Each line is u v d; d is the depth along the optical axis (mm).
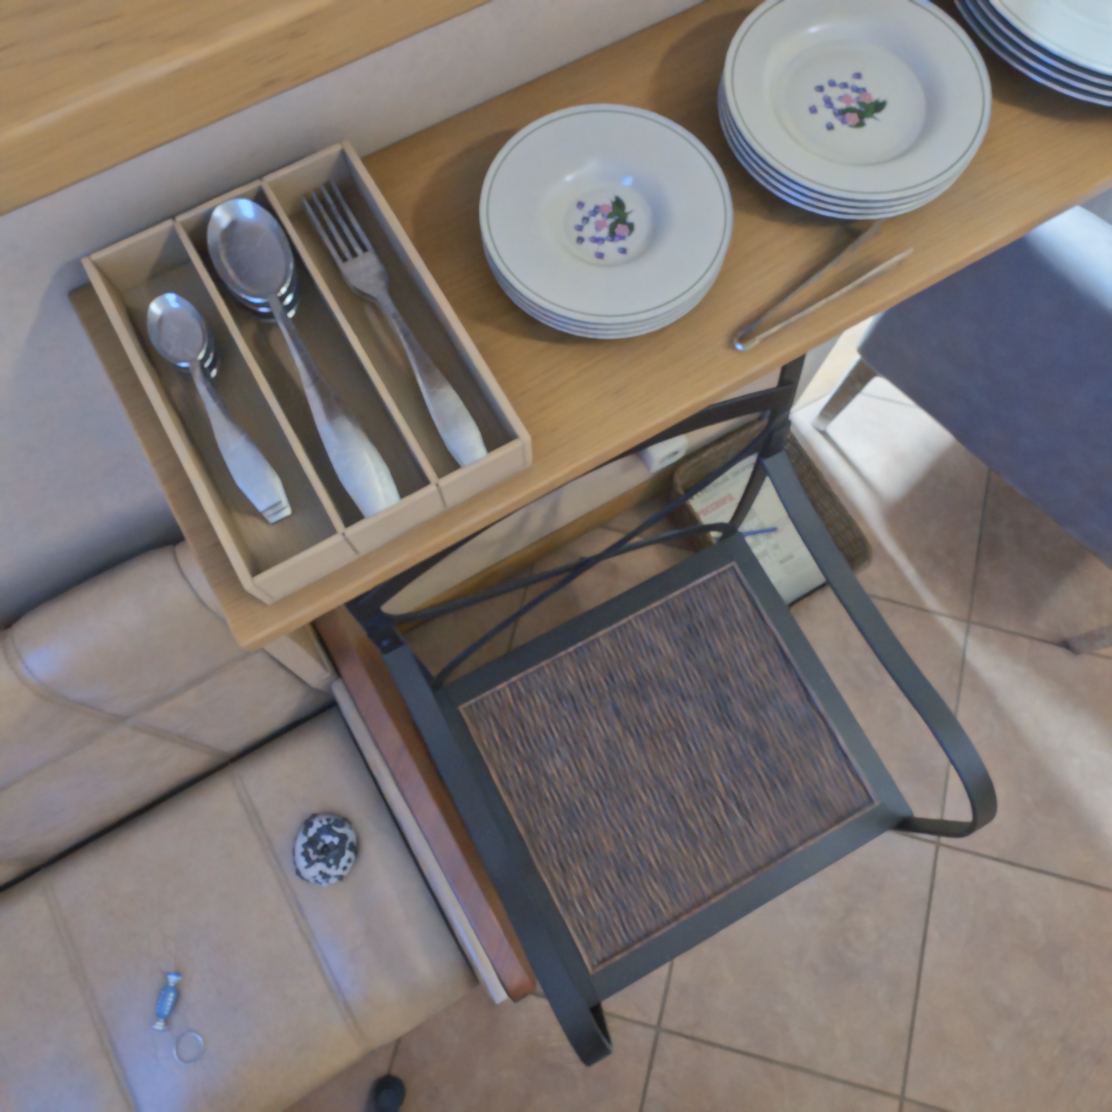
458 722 1116
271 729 1087
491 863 848
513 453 443
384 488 449
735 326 500
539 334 497
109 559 799
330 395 441
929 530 1672
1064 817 1535
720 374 492
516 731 1118
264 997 1019
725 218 480
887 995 1453
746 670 1145
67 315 515
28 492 646
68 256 478
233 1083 998
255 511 460
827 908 1487
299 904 1051
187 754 1019
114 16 180
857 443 1718
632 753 1118
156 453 473
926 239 518
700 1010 1441
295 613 451
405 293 496
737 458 918
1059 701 1589
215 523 424
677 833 1090
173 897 1047
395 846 1070
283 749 1103
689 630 1160
